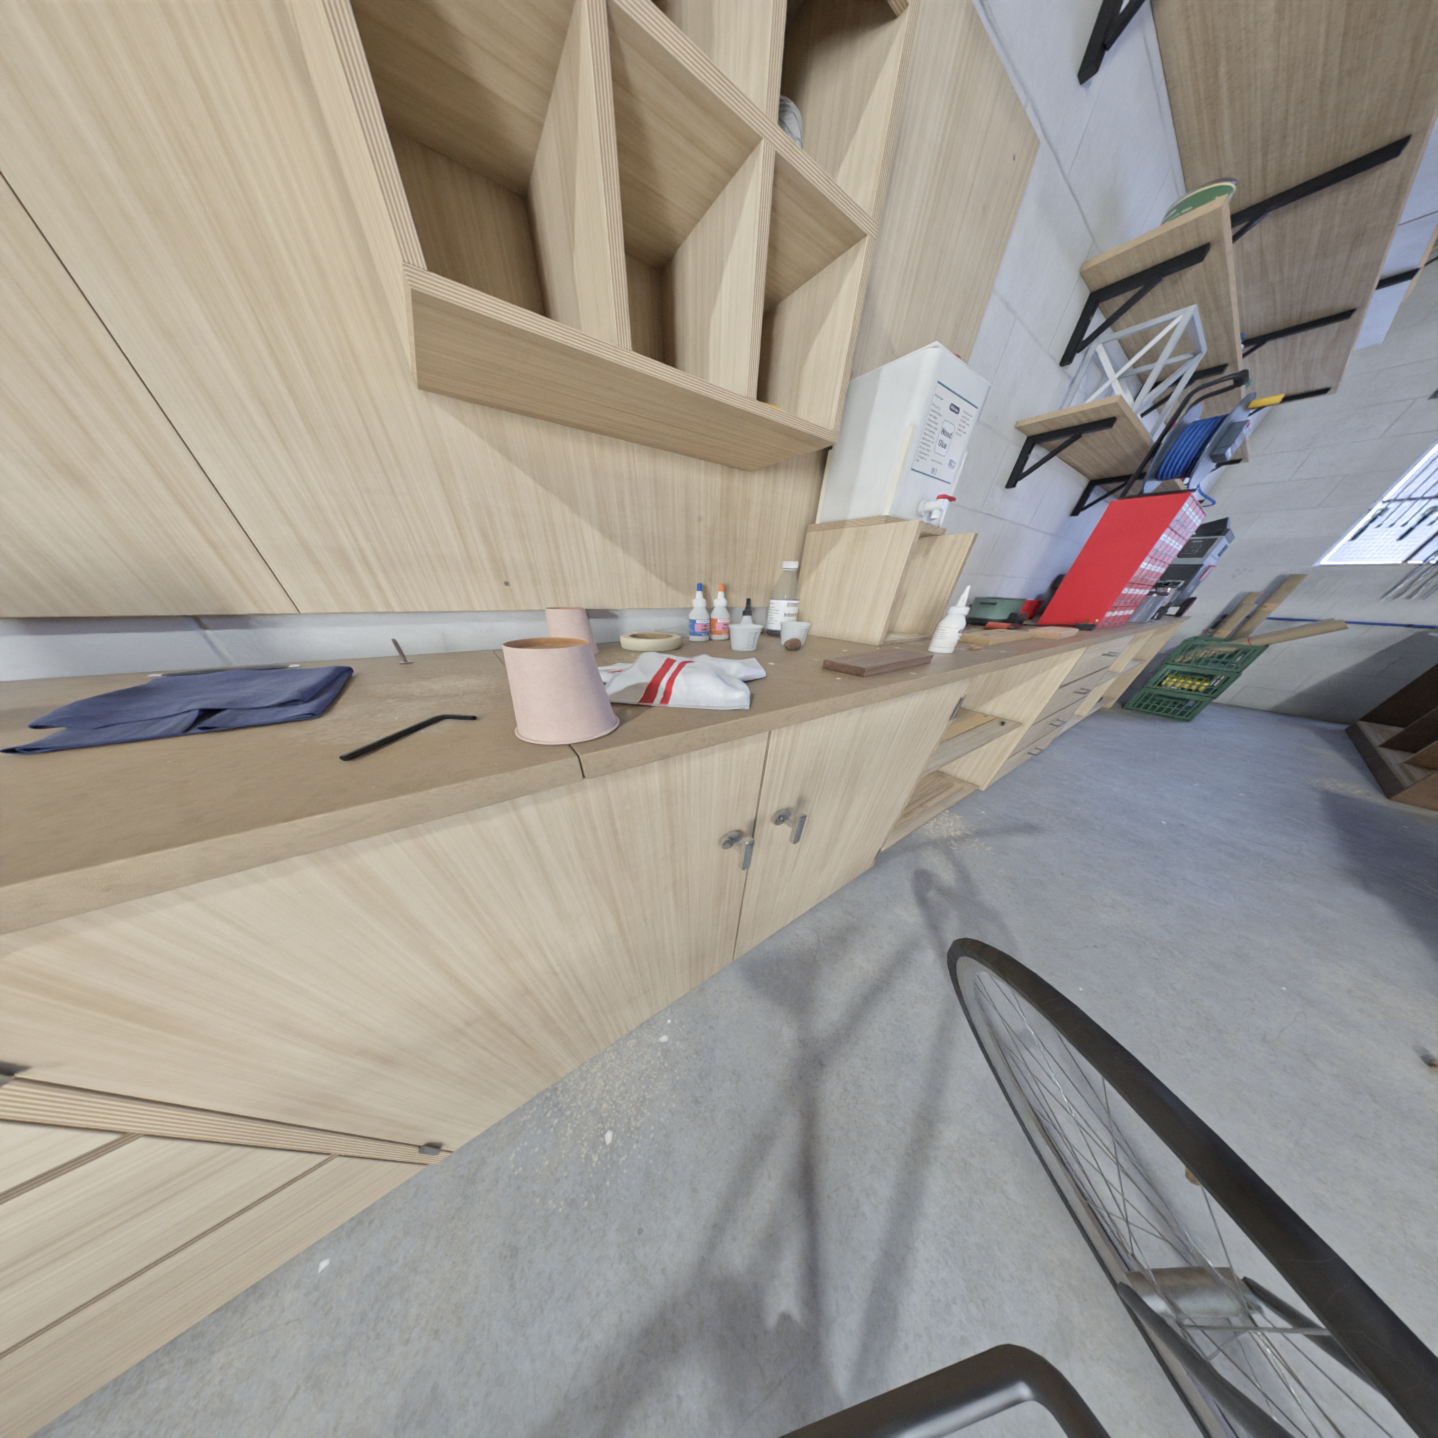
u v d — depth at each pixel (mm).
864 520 675
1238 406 907
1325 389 1717
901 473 619
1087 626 1173
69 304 279
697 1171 531
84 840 155
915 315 665
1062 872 1122
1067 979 812
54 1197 217
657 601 683
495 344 314
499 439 450
